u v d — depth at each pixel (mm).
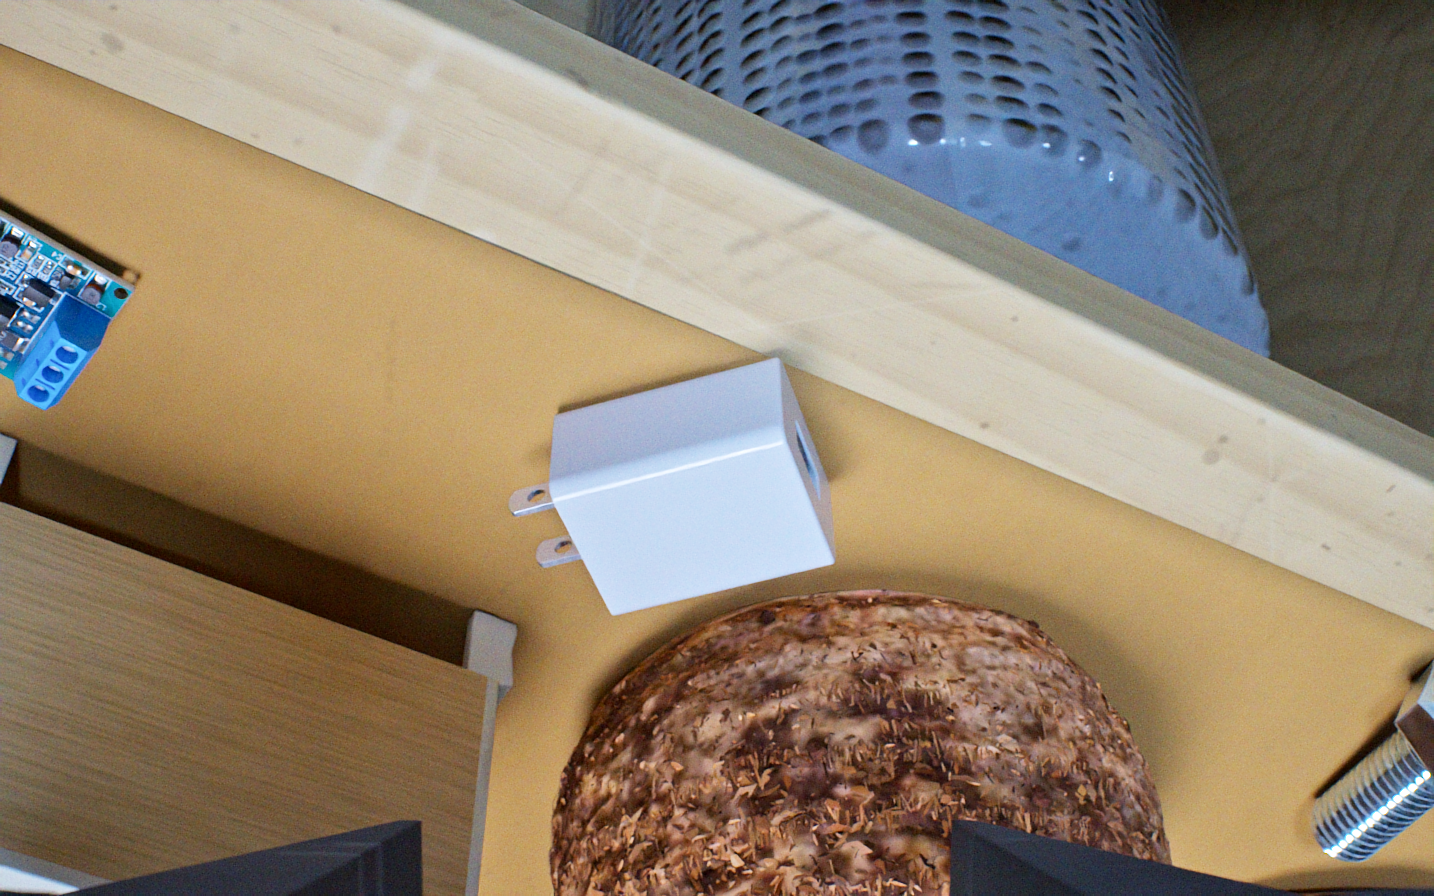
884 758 326
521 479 343
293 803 313
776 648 345
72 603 317
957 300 319
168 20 282
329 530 350
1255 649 375
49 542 323
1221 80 749
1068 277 330
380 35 285
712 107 308
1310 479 346
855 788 322
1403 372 585
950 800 322
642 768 343
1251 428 338
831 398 332
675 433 316
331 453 338
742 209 306
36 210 304
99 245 308
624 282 315
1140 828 346
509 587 361
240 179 301
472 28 288
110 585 324
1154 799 359
